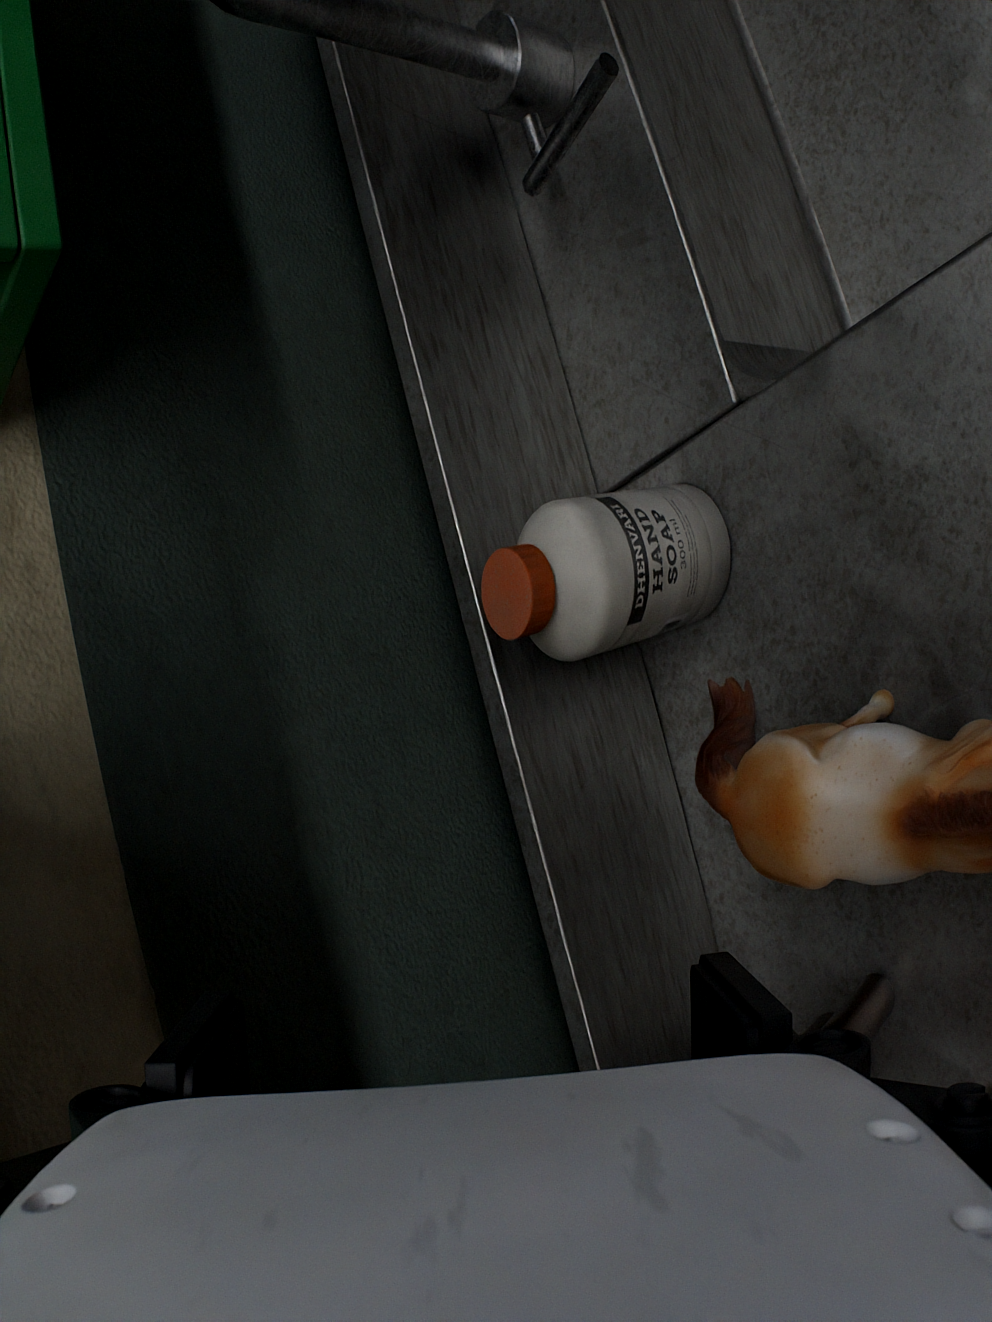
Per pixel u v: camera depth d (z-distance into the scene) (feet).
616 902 1.635
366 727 1.459
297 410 1.509
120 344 1.314
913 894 1.501
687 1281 0.199
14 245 0.869
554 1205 0.239
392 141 1.712
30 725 1.110
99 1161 0.291
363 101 1.685
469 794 1.564
